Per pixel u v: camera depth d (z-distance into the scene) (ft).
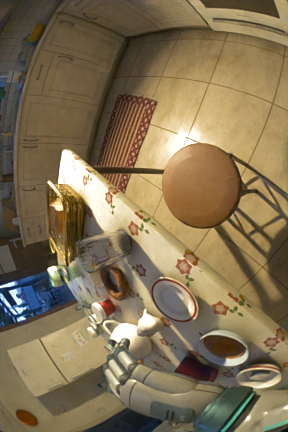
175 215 1.889
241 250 2.684
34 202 4.938
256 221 2.416
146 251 0.986
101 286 1.505
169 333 0.973
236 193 1.348
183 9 1.181
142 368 0.326
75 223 1.558
